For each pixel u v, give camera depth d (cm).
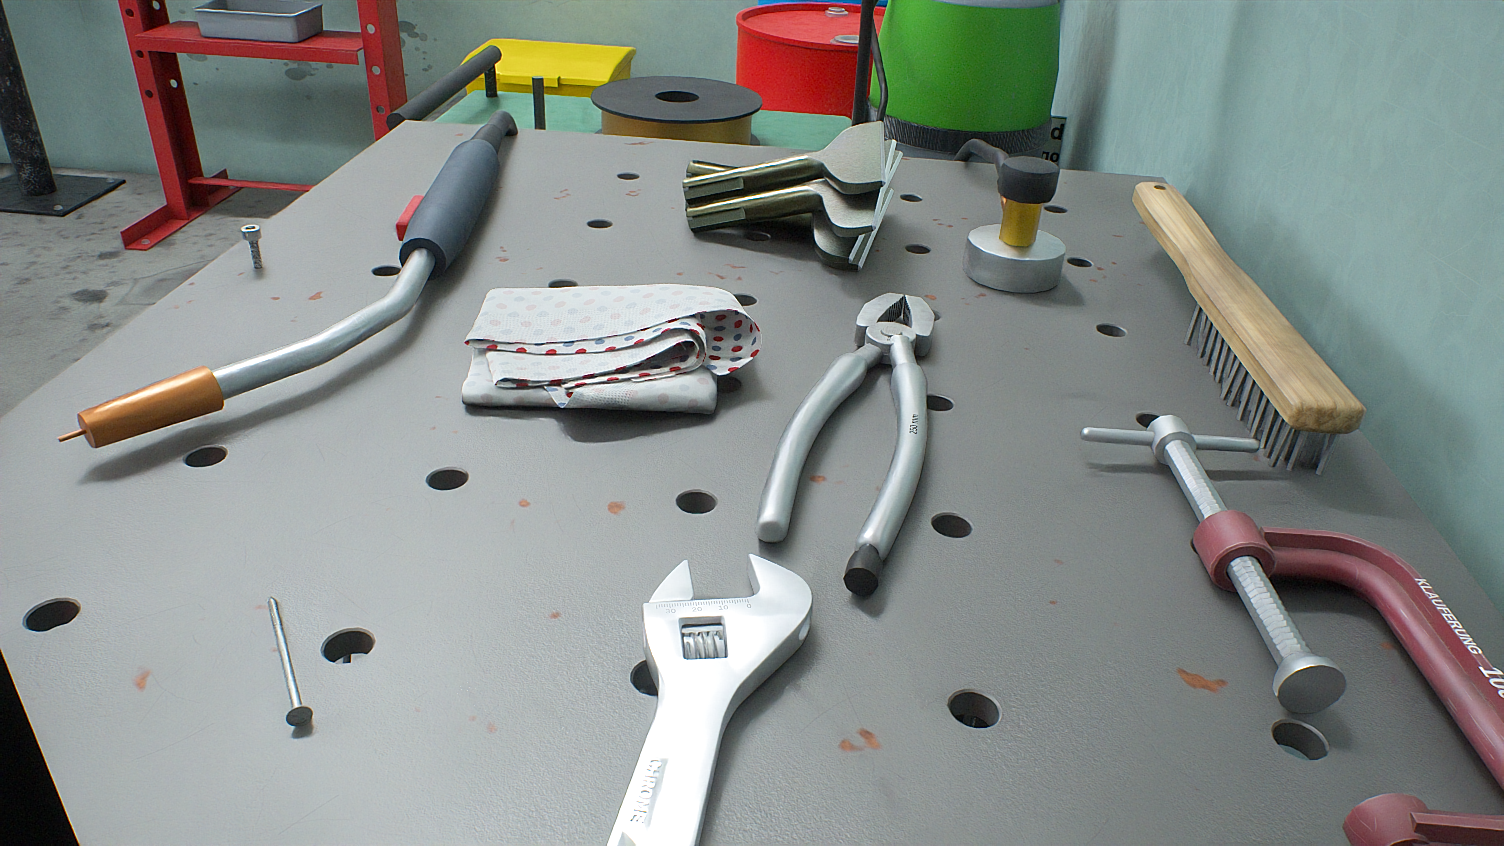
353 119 309.2
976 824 30.3
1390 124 54.4
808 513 42.9
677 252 65.7
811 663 35.6
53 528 39.6
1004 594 39.2
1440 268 49.0
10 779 15.0
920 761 32.2
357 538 40.1
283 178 320.6
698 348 49.5
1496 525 43.4
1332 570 39.2
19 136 291.1
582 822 29.7
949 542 41.7
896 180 80.0
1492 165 45.7
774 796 30.8
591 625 36.6
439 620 36.4
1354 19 59.2
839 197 63.4
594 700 33.7
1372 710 35.0
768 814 30.3
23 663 33.7
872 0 89.4
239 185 288.6
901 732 33.2
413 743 31.8
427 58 298.1
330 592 37.4
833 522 42.5
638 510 42.5
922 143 113.9
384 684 33.8
